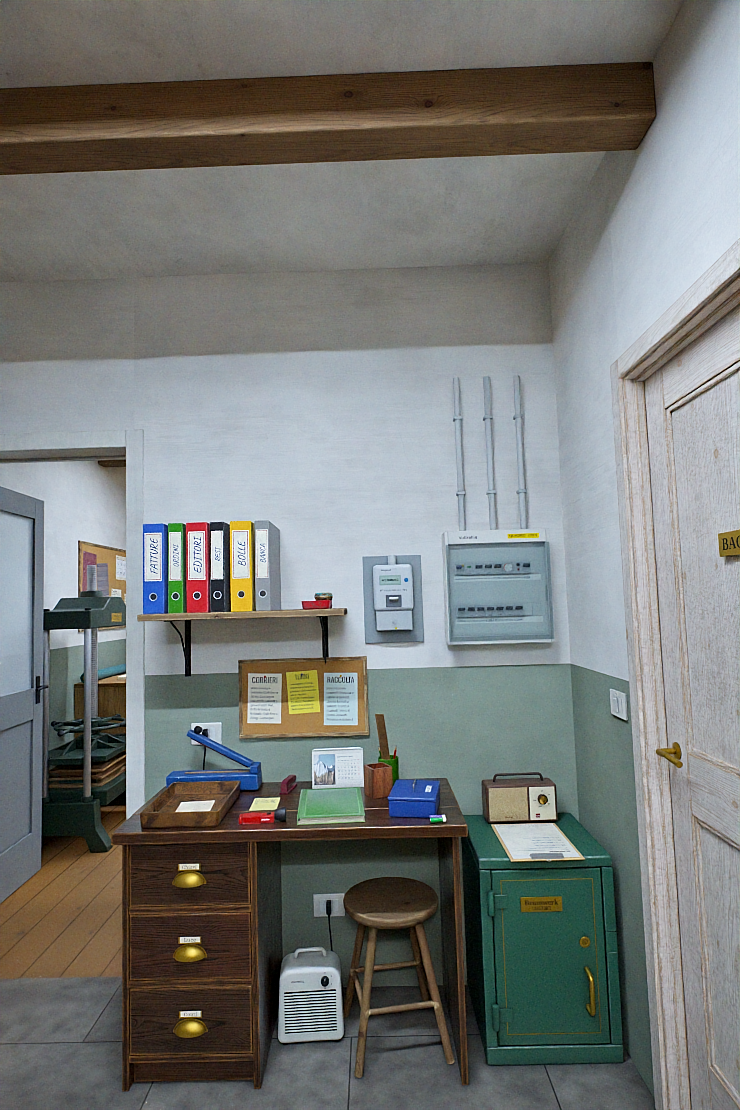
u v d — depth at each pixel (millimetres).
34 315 2596
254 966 1912
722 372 1457
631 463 1846
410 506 2510
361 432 2536
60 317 2593
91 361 2577
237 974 1912
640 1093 1828
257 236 2338
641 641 1806
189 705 2465
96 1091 1896
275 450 2536
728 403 1451
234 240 2359
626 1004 1992
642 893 1810
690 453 1628
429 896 2121
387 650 2468
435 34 1526
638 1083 1865
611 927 1975
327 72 1626
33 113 1633
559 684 2447
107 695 4702
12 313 2598
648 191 1669
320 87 1626
